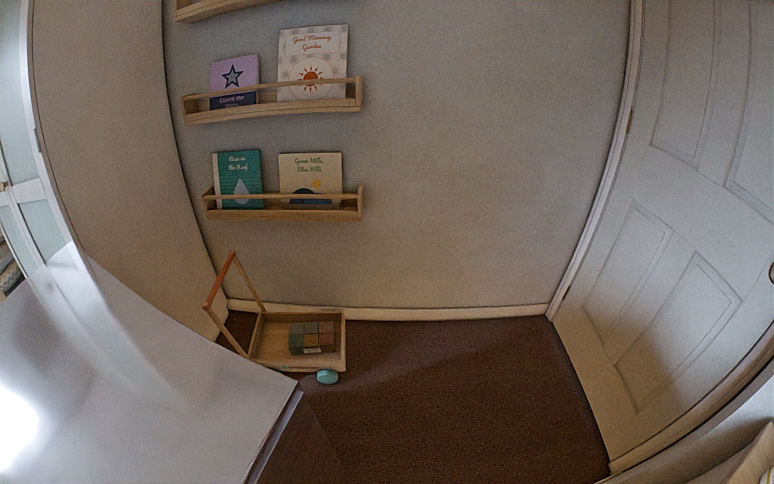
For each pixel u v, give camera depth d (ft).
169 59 2.244
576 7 1.960
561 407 2.873
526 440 2.568
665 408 1.512
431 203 3.288
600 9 1.909
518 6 2.063
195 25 2.082
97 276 1.005
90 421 0.421
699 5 0.854
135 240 2.175
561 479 2.013
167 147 2.603
